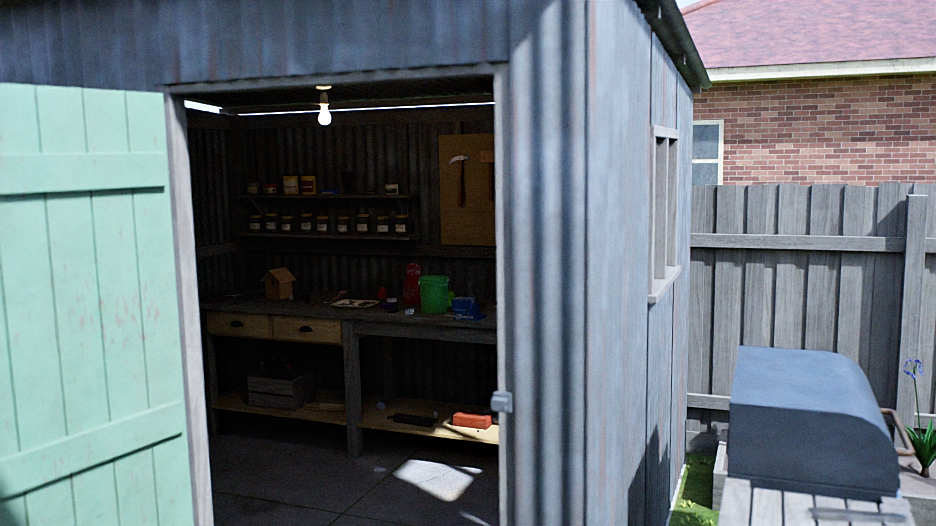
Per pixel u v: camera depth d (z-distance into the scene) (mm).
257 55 2245
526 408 2081
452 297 4659
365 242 5163
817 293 4267
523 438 2091
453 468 4487
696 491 4117
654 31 3042
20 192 1958
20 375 2005
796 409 2233
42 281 2042
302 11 2175
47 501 2085
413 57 2055
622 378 2473
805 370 2622
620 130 2298
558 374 2040
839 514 2068
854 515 2025
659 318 3275
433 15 2028
